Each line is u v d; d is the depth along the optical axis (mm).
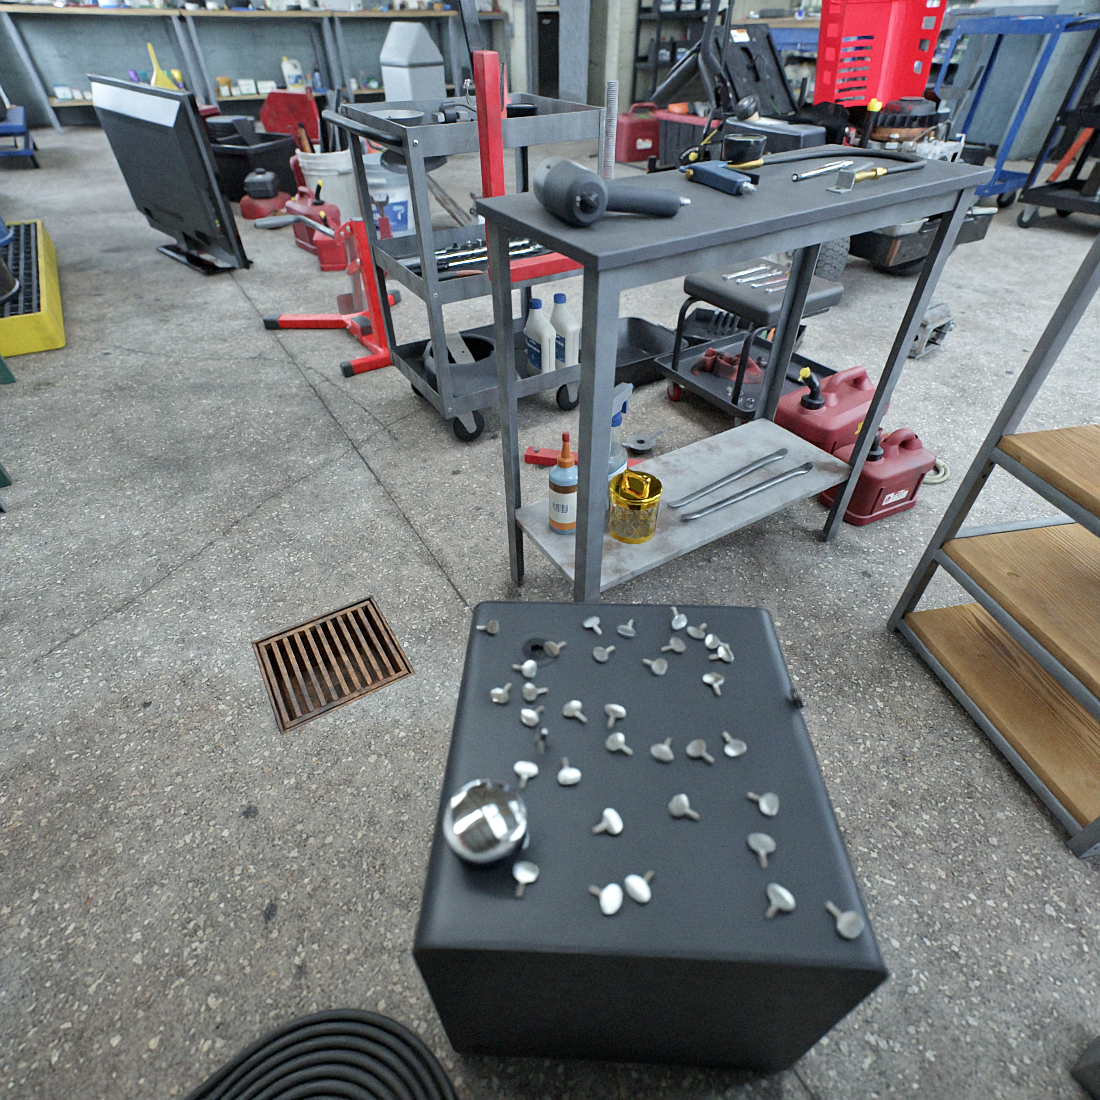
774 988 567
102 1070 788
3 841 999
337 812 1022
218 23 6646
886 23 2540
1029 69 4655
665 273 808
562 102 1650
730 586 1412
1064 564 1087
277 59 7032
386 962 864
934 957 869
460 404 1758
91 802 1043
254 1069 776
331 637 1384
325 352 2390
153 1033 813
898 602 1274
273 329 2556
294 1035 798
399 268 1655
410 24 4860
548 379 1873
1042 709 1091
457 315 2674
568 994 607
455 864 580
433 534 1560
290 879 946
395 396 2119
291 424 1978
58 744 1125
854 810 1020
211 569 1467
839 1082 772
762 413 1585
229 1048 800
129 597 1400
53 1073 788
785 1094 763
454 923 543
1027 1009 828
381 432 1939
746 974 546
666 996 598
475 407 1790
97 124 6561
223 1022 819
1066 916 909
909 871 951
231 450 1862
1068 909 916
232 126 4267
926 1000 833
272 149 4007
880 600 1376
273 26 6873
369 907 916
